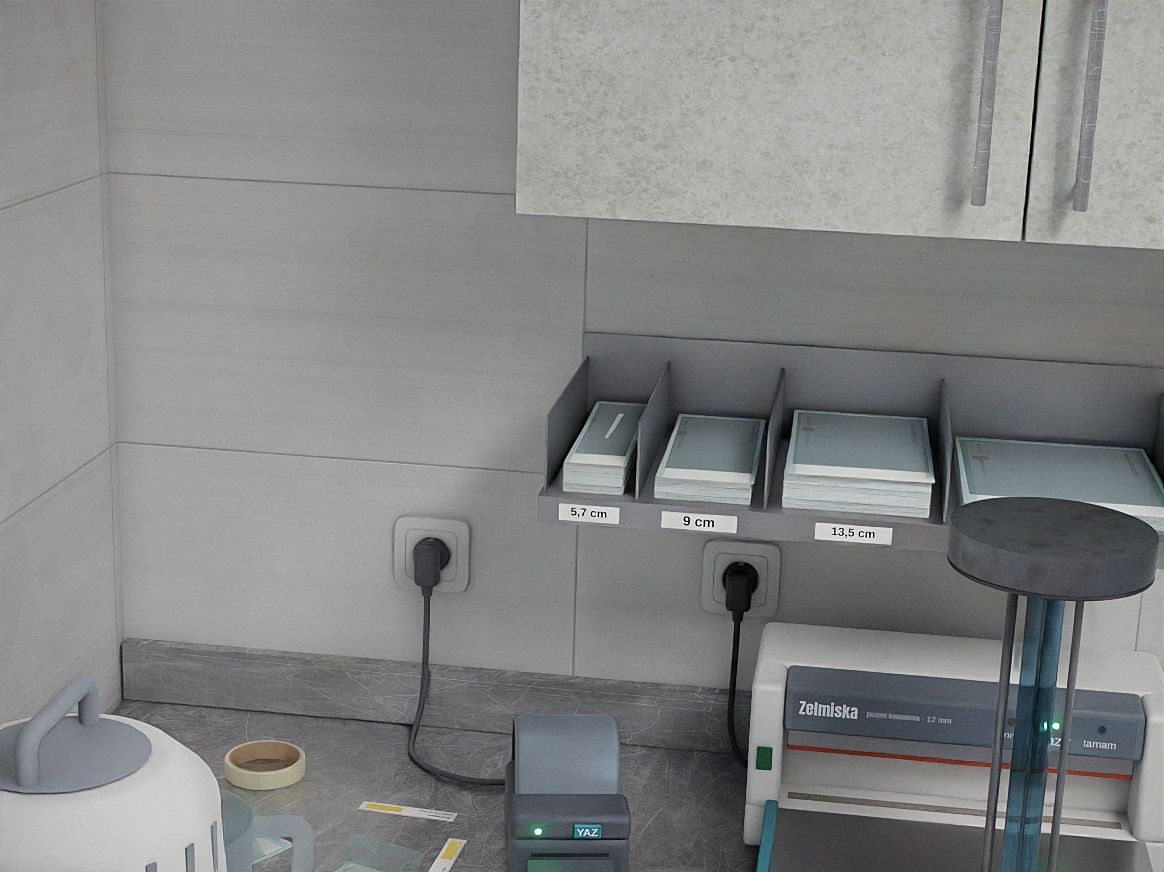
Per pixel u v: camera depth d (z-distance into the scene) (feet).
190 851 4.194
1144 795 6.083
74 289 6.705
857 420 6.595
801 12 5.412
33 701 6.605
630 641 7.107
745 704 7.036
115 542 7.244
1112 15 5.296
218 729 7.163
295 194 6.851
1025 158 5.427
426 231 6.818
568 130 5.591
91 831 4.068
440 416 6.988
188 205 6.918
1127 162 5.391
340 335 6.963
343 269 6.897
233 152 6.844
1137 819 6.115
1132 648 6.842
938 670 6.318
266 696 7.304
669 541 6.986
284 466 7.124
